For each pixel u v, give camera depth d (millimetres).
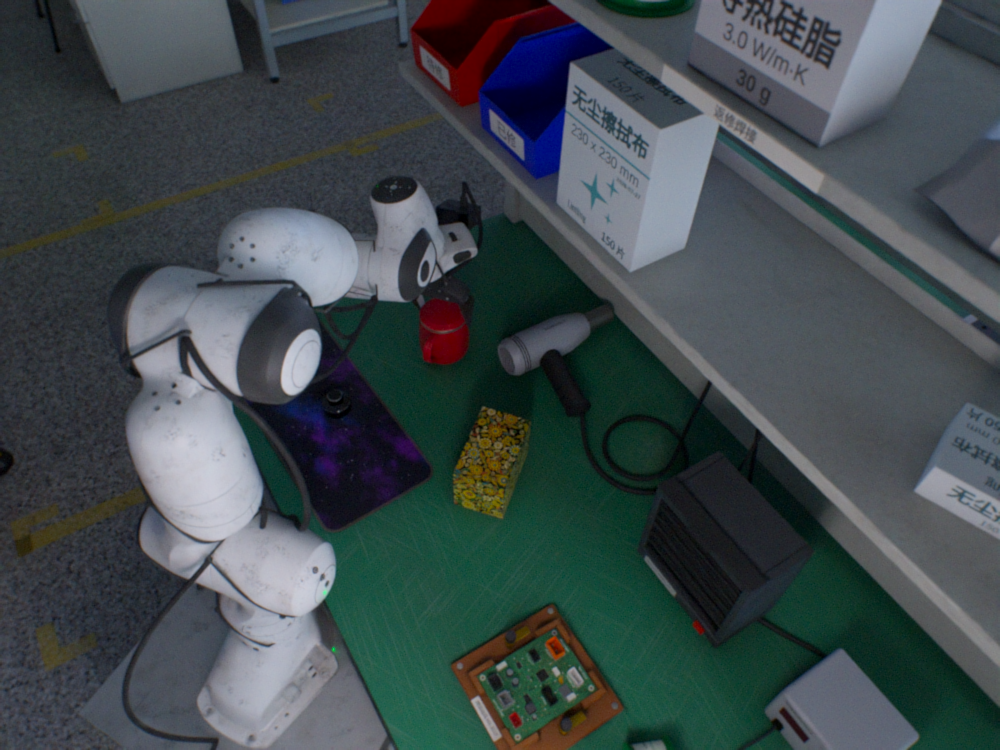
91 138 3176
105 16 3085
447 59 1252
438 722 1015
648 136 805
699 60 699
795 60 613
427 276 1119
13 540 2012
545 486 1251
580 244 981
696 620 1087
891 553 716
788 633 1103
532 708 1000
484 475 1154
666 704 1036
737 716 1028
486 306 1512
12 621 1874
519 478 1260
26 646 1836
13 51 3611
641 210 868
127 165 3063
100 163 3067
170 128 3235
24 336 2469
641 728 1016
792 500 1245
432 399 1361
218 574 903
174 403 723
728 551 959
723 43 667
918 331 887
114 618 1885
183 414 721
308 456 1274
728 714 1030
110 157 3094
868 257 940
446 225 1238
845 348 867
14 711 1742
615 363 1424
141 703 1151
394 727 1010
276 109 3345
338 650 1208
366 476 1252
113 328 745
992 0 774
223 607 1018
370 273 1081
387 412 1336
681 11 777
